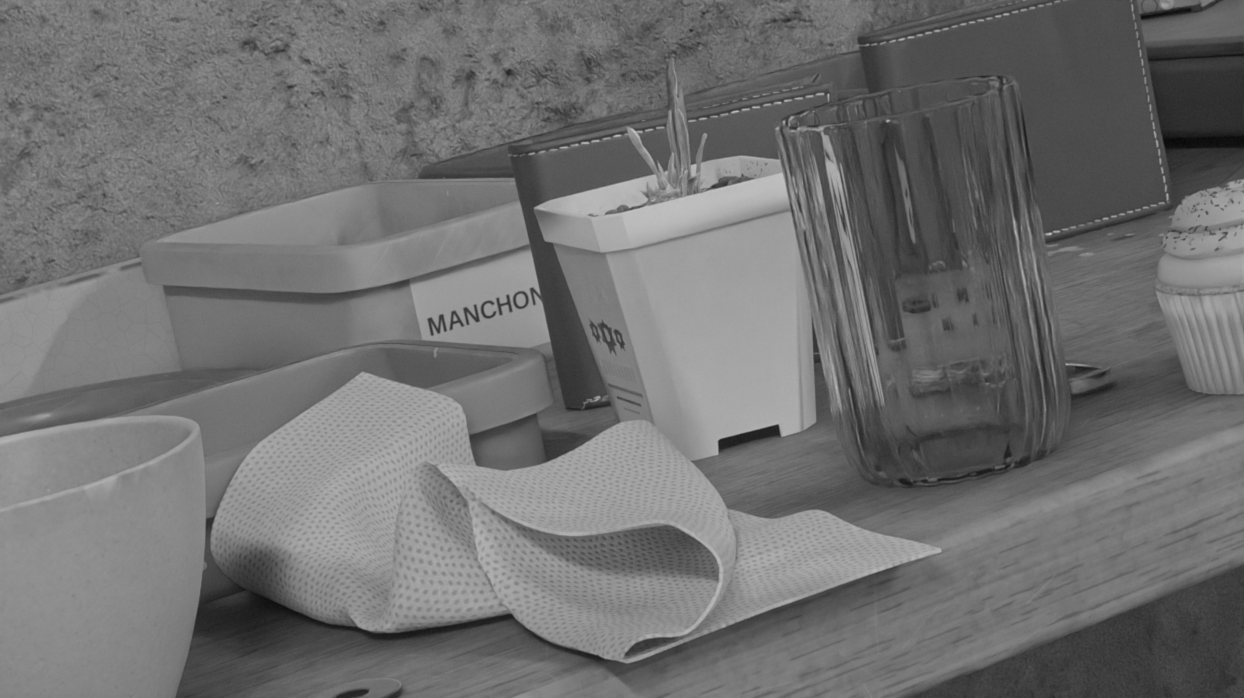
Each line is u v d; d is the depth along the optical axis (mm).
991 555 824
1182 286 902
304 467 899
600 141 1063
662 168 1064
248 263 1202
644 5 1472
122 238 1355
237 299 1234
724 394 962
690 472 849
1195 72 1350
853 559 801
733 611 776
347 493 882
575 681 762
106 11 1343
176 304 1285
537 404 955
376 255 1142
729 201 949
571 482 834
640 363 958
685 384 957
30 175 1331
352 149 1410
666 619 775
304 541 862
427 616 814
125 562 736
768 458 947
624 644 751
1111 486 844
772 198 953
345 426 916
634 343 956
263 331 1222
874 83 1198
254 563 871
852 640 802
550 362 1186
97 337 1318
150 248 1279
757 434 984
